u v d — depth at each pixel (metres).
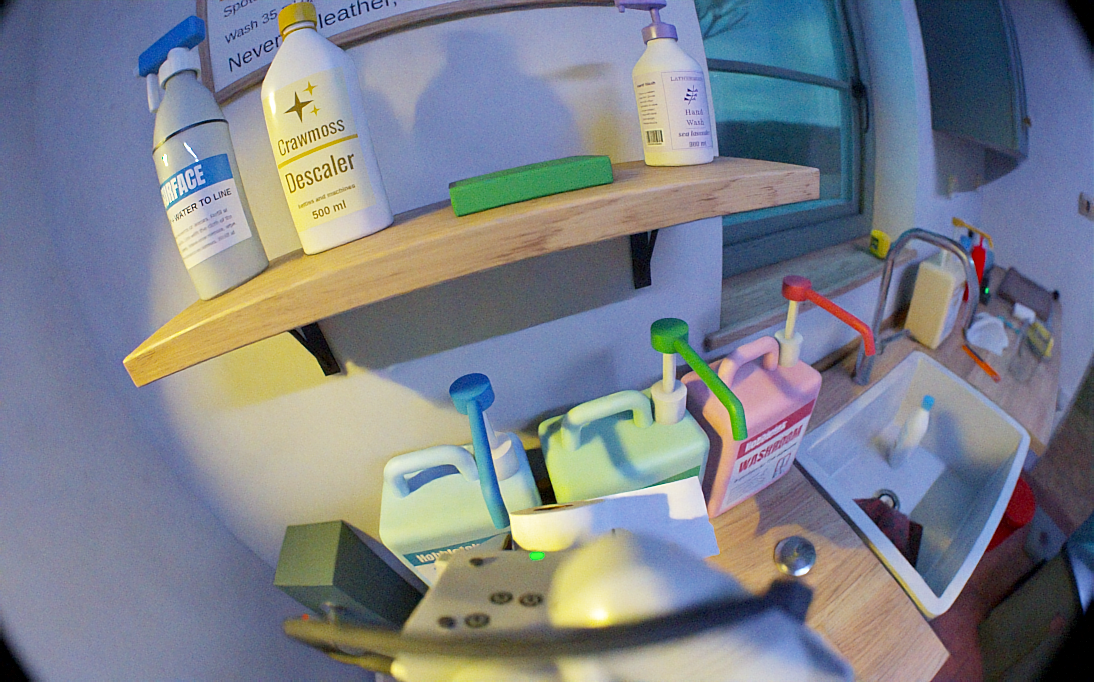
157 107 0.161
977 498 0.328
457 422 0.491
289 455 0.454
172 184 0.174
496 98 0.329
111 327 0.287
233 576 0.441
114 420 0.302
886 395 0.562
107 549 0.182
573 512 0.180
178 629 0.229
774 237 0.669
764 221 0.669
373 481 0.508
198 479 0.432
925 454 0.531
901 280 0.660
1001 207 0.621
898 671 0.120
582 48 0.320
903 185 0.584
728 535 0.428
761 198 0.220
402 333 0.417
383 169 0.334
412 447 0.494
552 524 0.176
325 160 0.219
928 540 0.355
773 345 0.393
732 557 0.395
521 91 0.331
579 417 0.364
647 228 0.212
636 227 0.210
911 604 0.189
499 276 0.415
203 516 0.444
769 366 0.414
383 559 0.612
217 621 0.327
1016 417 0.264
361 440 0.470
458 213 0.221
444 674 0.069
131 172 0.227
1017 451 0.217
